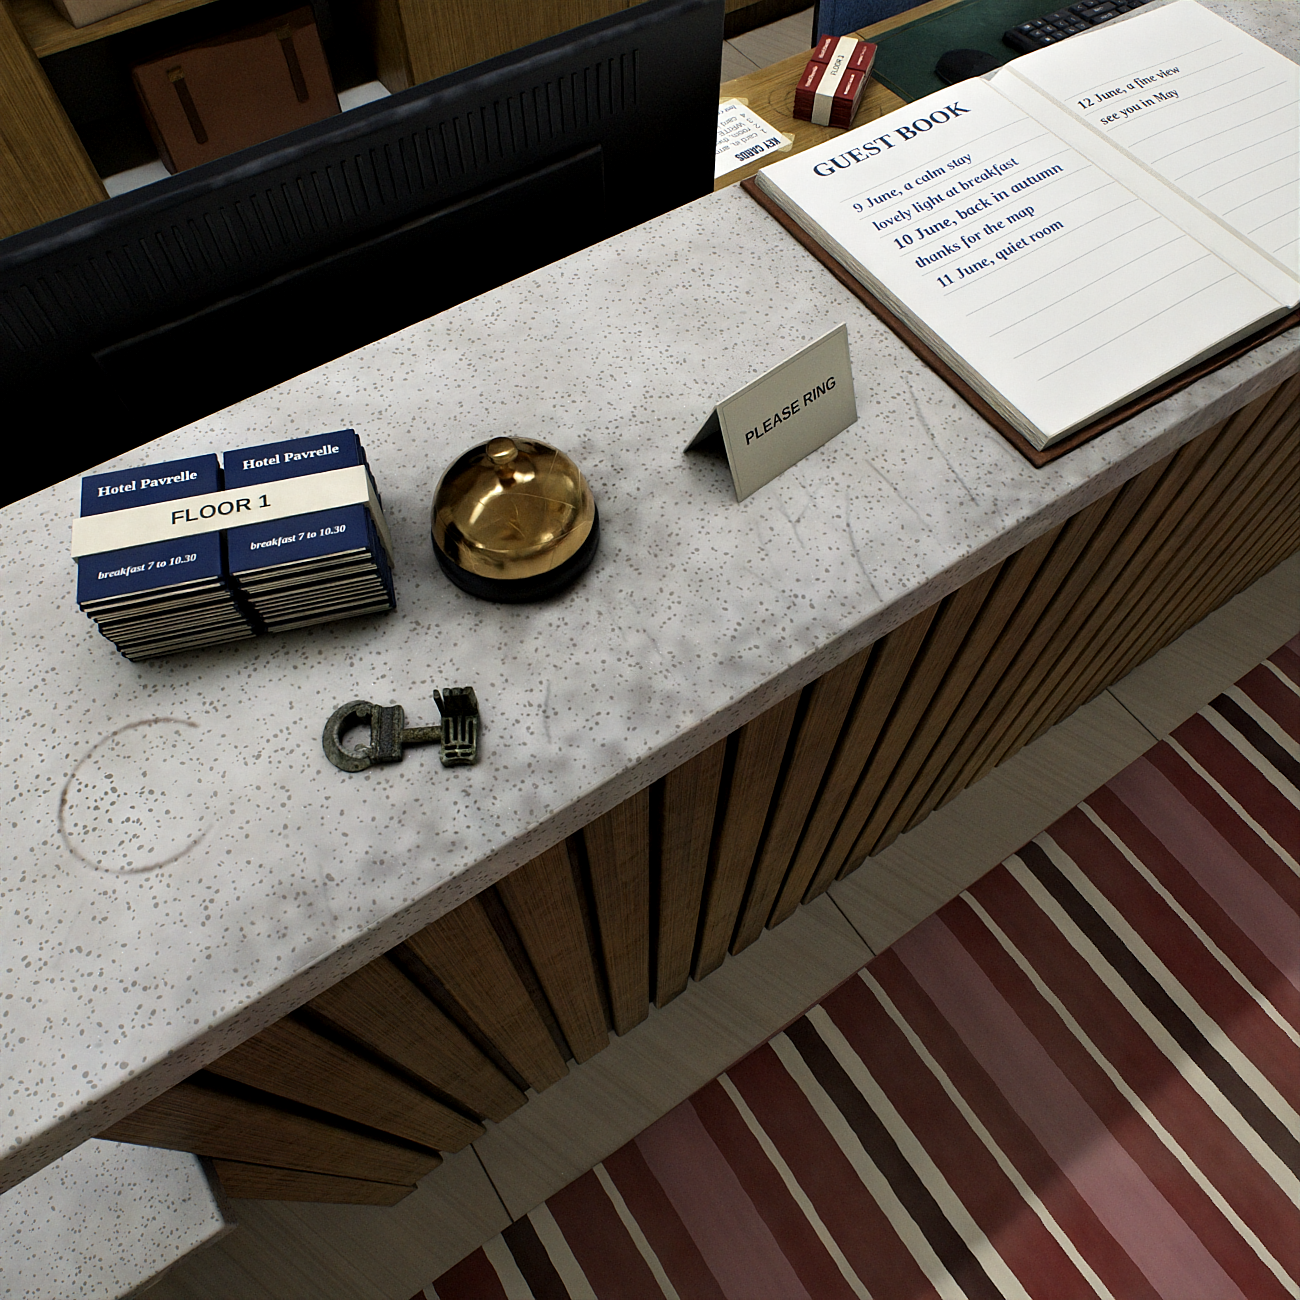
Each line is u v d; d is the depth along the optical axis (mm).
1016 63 705
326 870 433
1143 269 601
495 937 686
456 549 480
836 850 1235
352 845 438
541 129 622
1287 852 1573
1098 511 776
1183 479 861
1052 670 1190
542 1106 1390
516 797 450
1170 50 722
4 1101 386
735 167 1212
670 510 530
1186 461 821
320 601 478
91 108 2285
